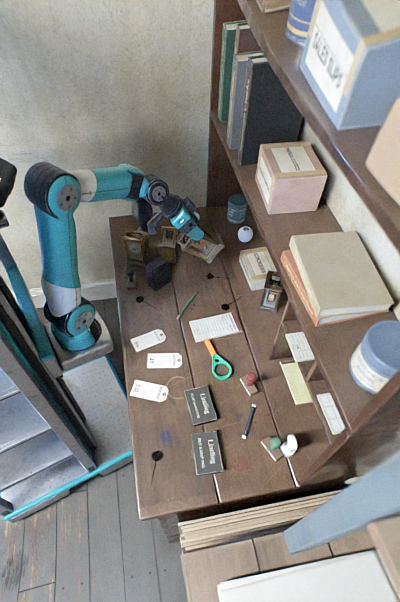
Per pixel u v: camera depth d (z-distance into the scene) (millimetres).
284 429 1067
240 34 996
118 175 912
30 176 775
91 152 1591
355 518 477
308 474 899
